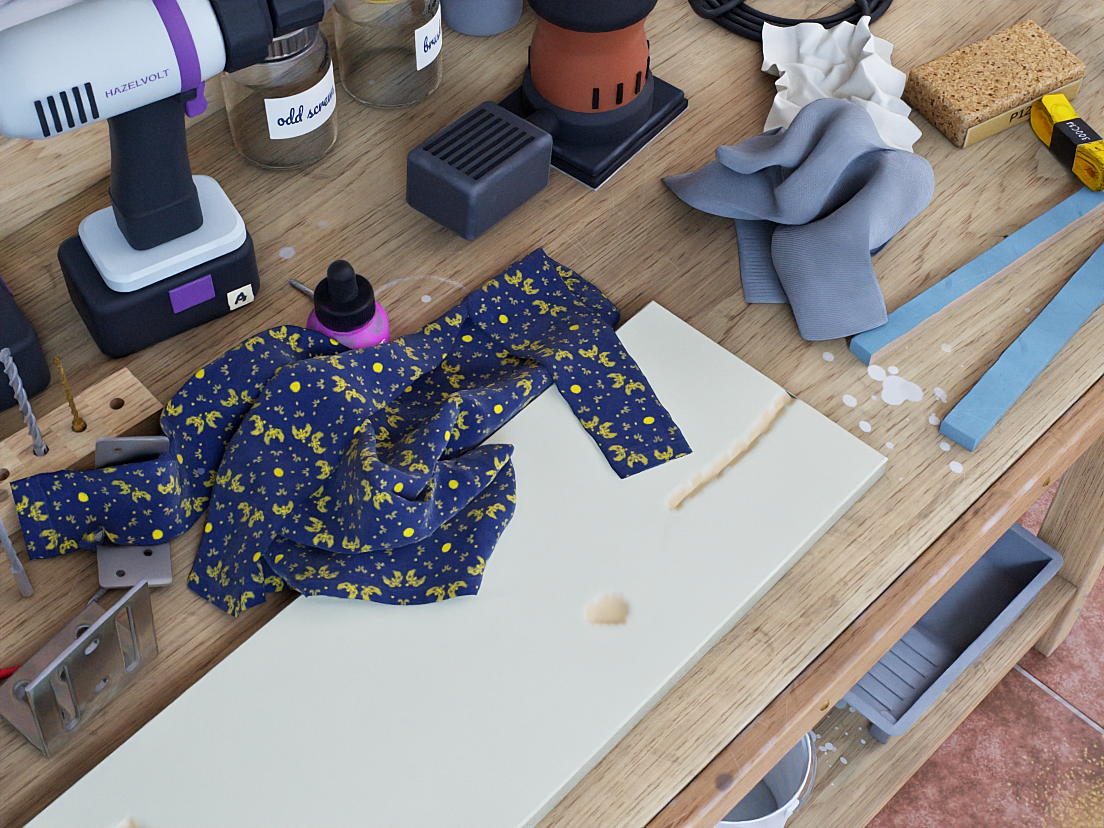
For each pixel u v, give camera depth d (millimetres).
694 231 1114
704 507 953
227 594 917
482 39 1234
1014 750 1849
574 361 1013
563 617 906
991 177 1151
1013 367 1029
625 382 1006
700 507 953
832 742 1686
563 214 1122
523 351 1034
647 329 1036
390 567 921
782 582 944
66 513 946
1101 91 1209
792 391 1030
